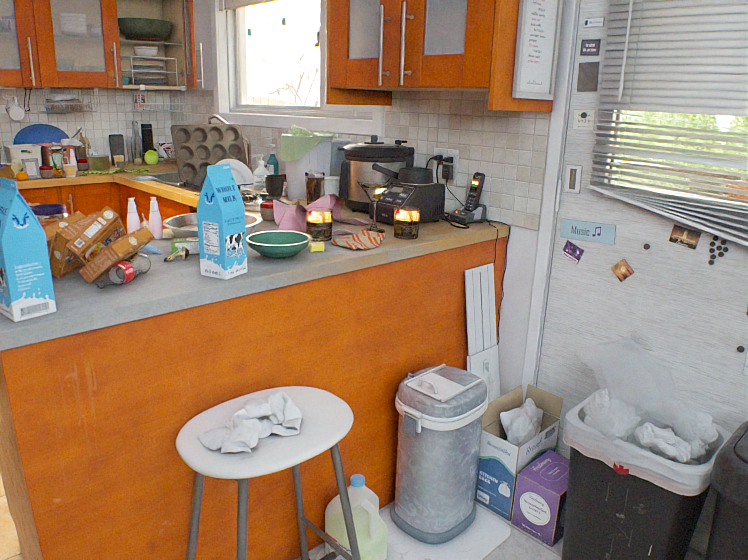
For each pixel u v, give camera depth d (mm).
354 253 1624
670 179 1600
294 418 1282
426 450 1715
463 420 1686
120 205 3241
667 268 1684
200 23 3437
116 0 3529
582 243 1874
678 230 1638
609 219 1791
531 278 2045
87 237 1272
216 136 2948
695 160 1540
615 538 1548
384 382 1809
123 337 1197
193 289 1284
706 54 1469
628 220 1746
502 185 2056
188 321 1293
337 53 2079
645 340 1774
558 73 1807
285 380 1530
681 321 1681
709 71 1472
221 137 2949
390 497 1978
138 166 3556
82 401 1168
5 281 1052
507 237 2085
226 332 1369
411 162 2211
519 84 1669
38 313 1099
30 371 1084
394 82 1899
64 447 1163
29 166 2952
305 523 1596
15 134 3337
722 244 1555
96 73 3273
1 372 1175
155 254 1561
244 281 1358
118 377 1210
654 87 1583
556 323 2002
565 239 1917
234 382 1419
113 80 3346
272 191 2413
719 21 1430
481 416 1789
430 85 1790
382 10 1826
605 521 1559
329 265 1526
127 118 3759
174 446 1344
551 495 1759
